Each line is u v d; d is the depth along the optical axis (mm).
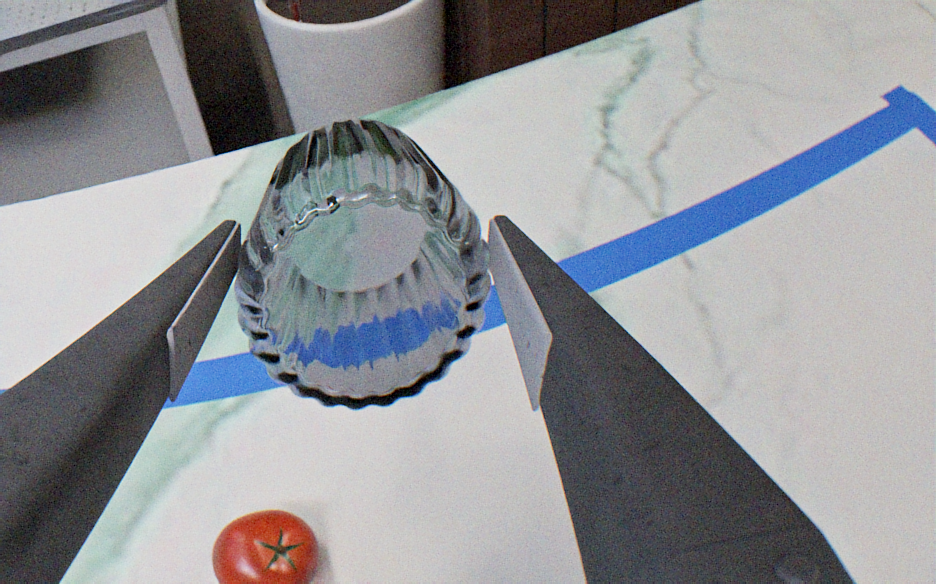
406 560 300
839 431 202
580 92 558
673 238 387
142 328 114
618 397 64
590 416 65
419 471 348
